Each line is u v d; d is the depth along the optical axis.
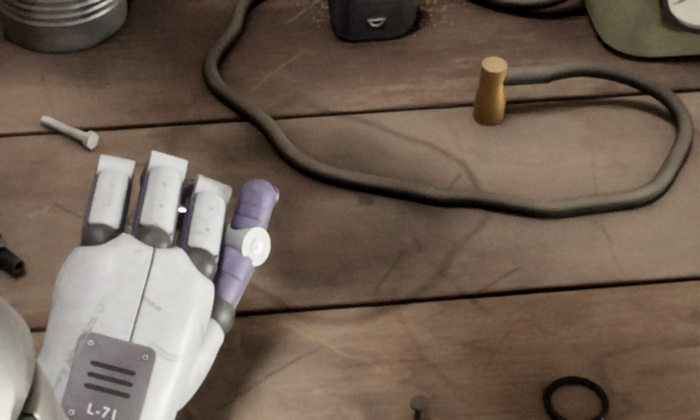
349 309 0.760
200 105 0.880
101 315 0.617
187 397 0.643
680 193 0.829
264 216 0.679
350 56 0.918
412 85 0.897
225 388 0.720
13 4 0.895
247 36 0.932
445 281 0.775
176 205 0.661
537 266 0.785
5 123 0.865
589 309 0.762
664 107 0.885
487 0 0.952
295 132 0.863
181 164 0.680
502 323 0.754
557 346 0.743
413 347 0.741
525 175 0.838
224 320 0.662
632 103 0.888
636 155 0.852
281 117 0.877
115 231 0.638
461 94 0.892
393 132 0.864
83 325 0.615
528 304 0.764
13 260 0.763
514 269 0.783
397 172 0.838
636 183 0.834
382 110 0.882
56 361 0.612
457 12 0.954
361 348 0.740
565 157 0.850
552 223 0.809
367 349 0.740
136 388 0.614
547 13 0.955
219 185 0.683
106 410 0.607
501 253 0.791
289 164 0.842
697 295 0.771
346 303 0.764
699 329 0.753
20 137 0.856
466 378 0.727
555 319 0.757
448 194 0.813
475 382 0.725
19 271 0.776
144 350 0.618
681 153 0.840
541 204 0.807
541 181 0.835
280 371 0.728
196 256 0.641
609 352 0.740
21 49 0.918
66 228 0.801
